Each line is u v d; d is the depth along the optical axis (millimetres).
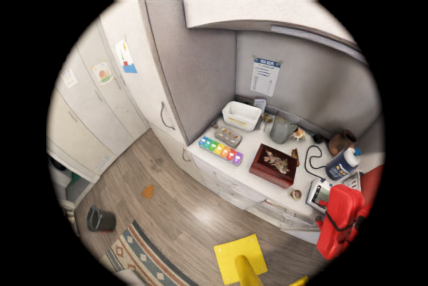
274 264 620
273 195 371
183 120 453
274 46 407
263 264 637
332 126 457
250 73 595
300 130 534
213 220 1009
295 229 590
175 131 507
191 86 405
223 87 601
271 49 427
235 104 657
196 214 1057
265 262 654
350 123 363
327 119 460
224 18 186
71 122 759
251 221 966
